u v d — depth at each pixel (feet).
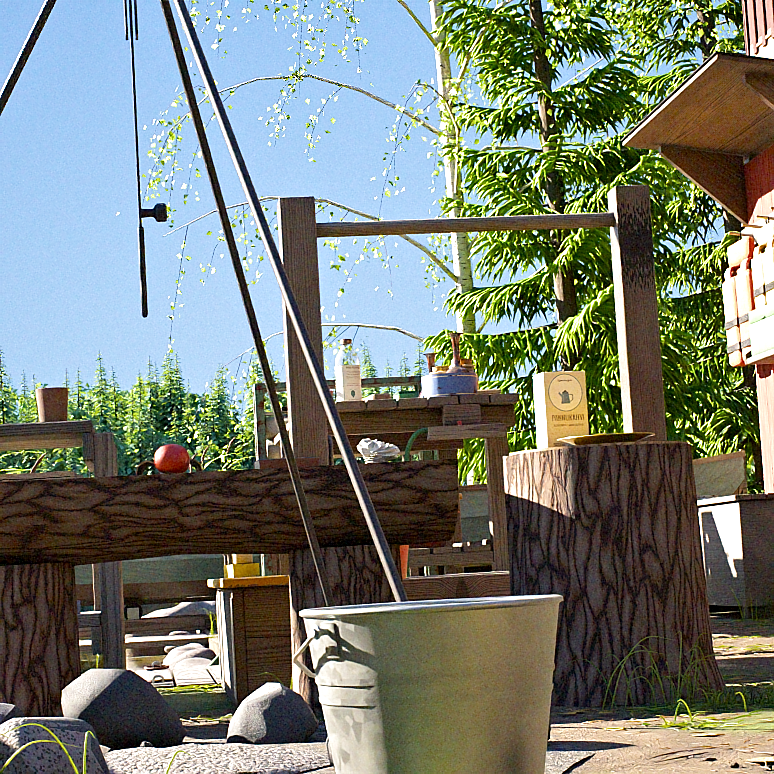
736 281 28.020
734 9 69.392
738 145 28.315
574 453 11.891
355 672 5.974
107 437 14.553
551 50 47.041
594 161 48.878
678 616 11.878
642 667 11.714
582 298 49.420
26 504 11.693
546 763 8.489
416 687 5.894
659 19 68.835
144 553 12.108
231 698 14.125
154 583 33.961
